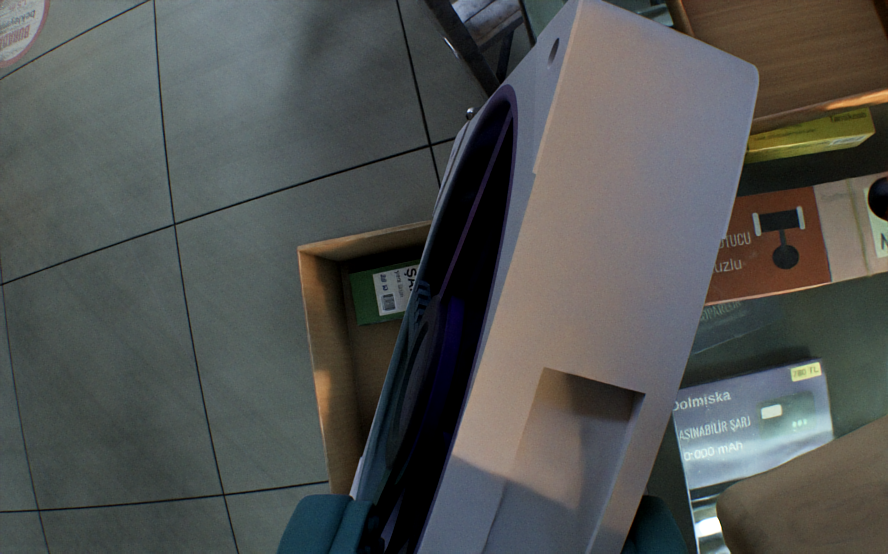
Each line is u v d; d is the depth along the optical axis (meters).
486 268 0.125
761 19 0.309
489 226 0.119
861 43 0.295
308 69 1.432
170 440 1.414
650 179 0.077
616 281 0.076
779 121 0.289
